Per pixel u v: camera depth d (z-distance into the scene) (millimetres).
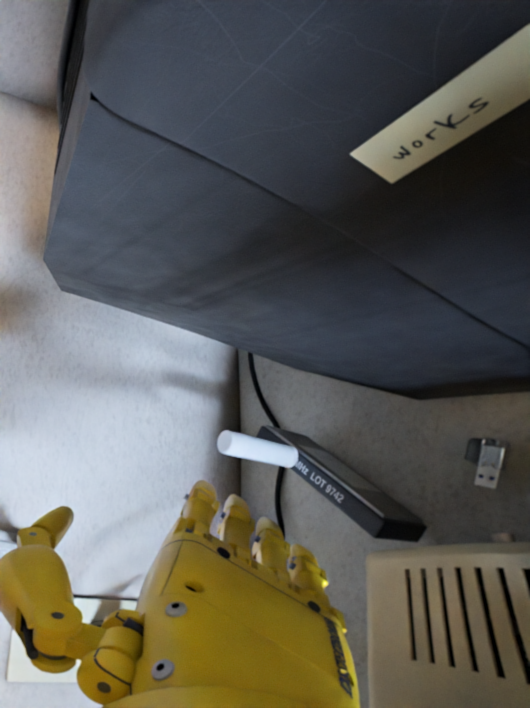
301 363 336
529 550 180
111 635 134
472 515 262
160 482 453
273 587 159
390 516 268
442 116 90
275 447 336
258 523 243
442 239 126
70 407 439
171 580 143
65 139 180
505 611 182
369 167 108
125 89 103
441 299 163
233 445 323
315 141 105
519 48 77
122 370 469
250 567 168
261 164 116
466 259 132
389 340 215
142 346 485
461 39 77
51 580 157
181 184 139
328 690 113
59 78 247
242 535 203
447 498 279
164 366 489
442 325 183
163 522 443
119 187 147
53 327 454
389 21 75
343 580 341
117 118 116
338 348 244
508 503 245
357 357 250
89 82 108
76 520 414
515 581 182
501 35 76
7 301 445
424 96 87
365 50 81
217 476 478
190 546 164
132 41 92
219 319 243
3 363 427
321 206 126
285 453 338
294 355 297
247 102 98
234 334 291
